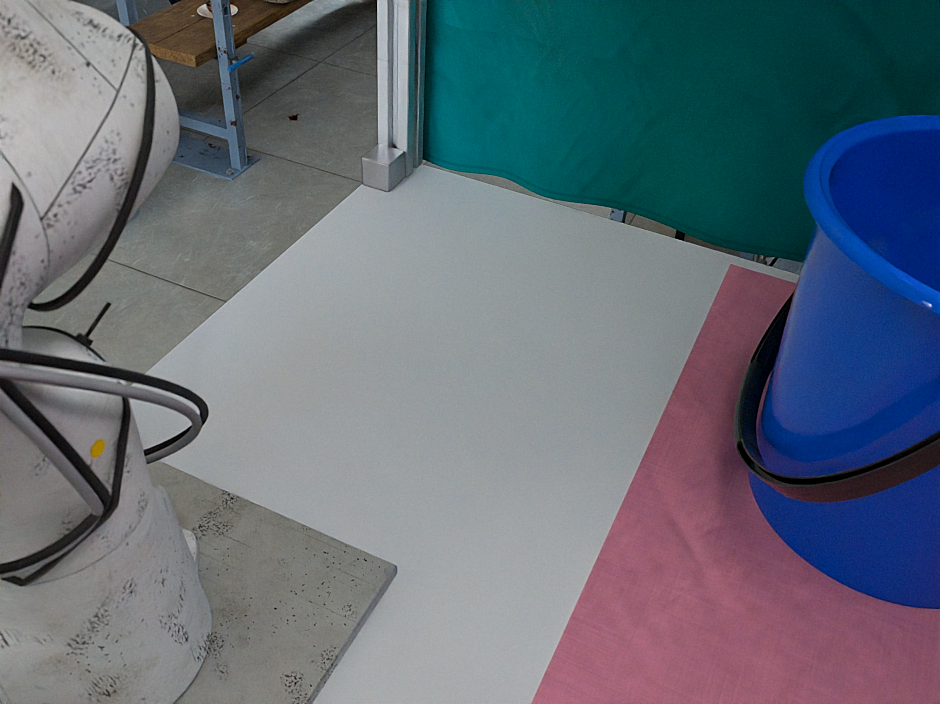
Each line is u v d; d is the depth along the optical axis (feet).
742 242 3.278
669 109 3.158
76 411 1.391
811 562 2.252
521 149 3.476
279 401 2.592
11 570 1.423
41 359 1.226
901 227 2.351
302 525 2.225
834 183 2.115
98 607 1.631
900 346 1.783
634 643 2.068
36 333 1.527
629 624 2.105
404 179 3.550
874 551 2.102
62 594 1.568
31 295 1.253
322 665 1.950
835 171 2.076
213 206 7.689
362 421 2.551
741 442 2.288
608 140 3.302
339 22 10.827
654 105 3.171
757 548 2.291
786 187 3.105
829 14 2.729
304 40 10.376
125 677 1.757
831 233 1.804
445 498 2.359
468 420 2.577
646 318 2.975
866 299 1.814
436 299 2.988
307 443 2.477
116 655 1.719
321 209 7.748
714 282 3.149
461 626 2.079
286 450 2.453
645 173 3.338
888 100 2.824
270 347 2.764
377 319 2.893
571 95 3.227
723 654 2.060
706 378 2.765
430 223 3.326
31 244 1.194
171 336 6.410
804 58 2.828
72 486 1.376
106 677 1.730
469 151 3.553
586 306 3.006
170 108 1.442
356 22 10.857
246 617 2.026
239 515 2.237
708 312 3.014
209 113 8.929
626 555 2.252
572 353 2.822
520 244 3.257
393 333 2.846
